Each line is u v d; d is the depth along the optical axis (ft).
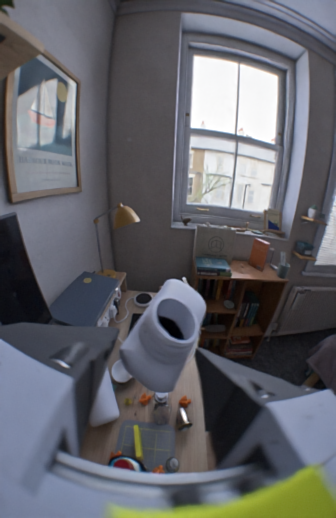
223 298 3.875
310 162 2.751
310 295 3.932
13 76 0.572
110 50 1.930
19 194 1.091
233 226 3.957
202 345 4.415
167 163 3.076
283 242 3.658
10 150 0.864
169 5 1.410
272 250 3.519
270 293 3.667
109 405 1.098
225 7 1.334
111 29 1.635
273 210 3.736
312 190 3.023
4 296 0.757
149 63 2.143
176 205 4.017
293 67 2.136
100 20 1.241
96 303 1.802
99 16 1.163
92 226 2.822
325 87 1.841
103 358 0.178
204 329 3.932
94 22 1.156
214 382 0.204
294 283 4.164
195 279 3.153
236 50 2.236
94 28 1.236
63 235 1.978
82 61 1.389
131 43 1.902
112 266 4.002
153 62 2.134
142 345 0.230
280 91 2.703
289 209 3.517
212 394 0.201
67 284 2.133
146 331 0.232
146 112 2.625
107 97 2.442
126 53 2.012
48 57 0.813
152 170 3.144
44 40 0.661
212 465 1.316
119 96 2.456
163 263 4.051
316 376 2.753
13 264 0.851
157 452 0.971
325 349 2.583
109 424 1.135
